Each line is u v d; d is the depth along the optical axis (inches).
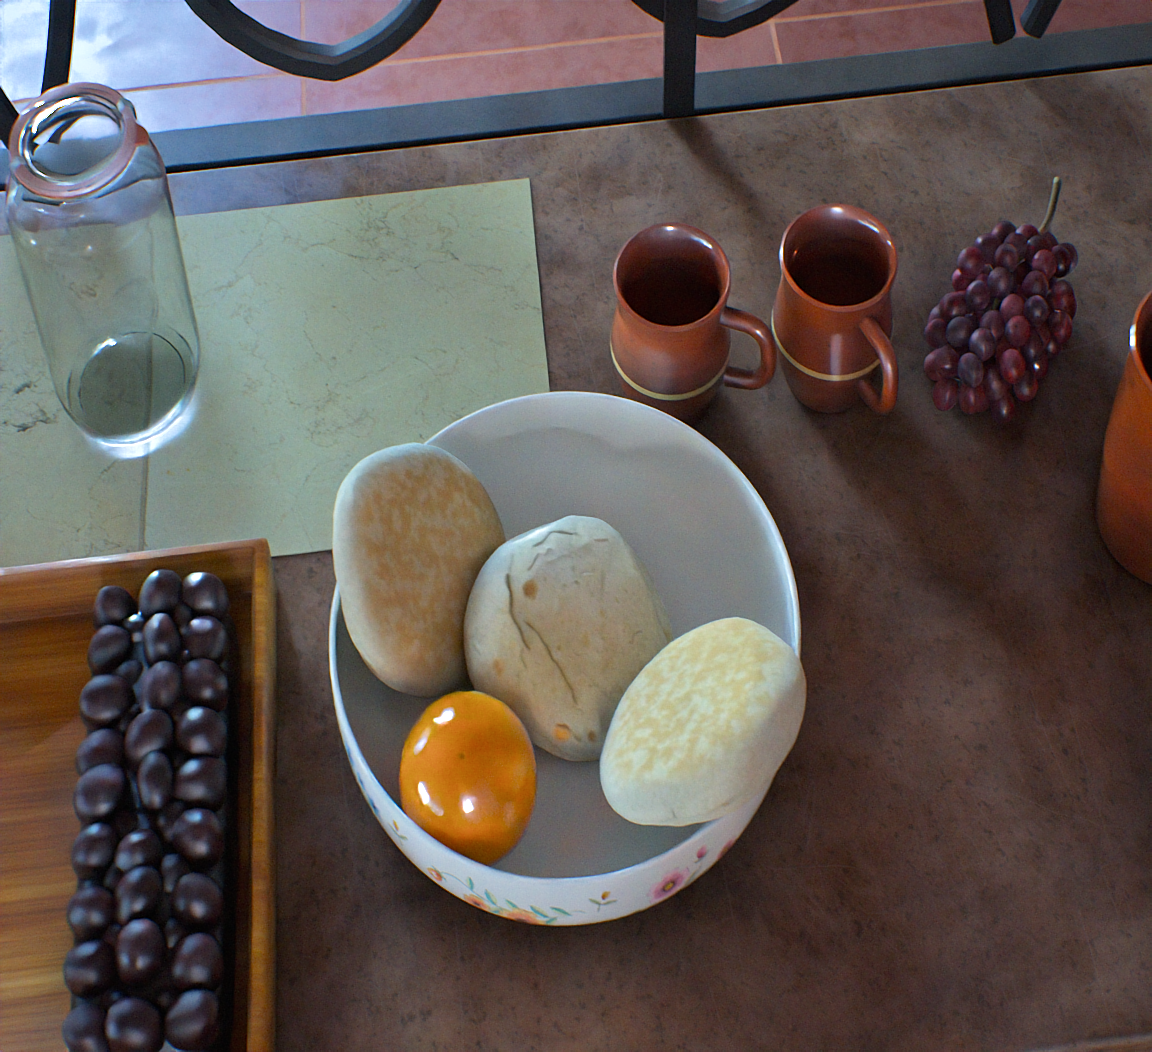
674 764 37.78
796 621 41.20
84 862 39.07
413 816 39.11
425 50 92.50
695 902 40.82
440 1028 39.42
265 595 43.39
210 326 49.82
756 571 43.93
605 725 41.16
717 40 92.44
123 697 41.07
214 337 49.61
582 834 41.27
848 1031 39.21
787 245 46.18
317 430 47.89
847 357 45.93
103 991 38.07
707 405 47.07
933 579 45.14
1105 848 41.31
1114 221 51.19
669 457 45.09
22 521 46.56
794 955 40.13
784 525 46.07
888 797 42.07
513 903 38.62
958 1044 39.01
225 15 50.99
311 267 50.87
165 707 41.00
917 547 45.65
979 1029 39.18
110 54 92.79
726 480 44.00
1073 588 44.92
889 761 42.55
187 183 52.70
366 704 42.72
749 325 45.22
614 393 48.39
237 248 51.29
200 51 92.78
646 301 48.02
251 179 52.73
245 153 53.87
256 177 52.77
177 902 38.58
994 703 43.30
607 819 41.47
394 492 41.57
